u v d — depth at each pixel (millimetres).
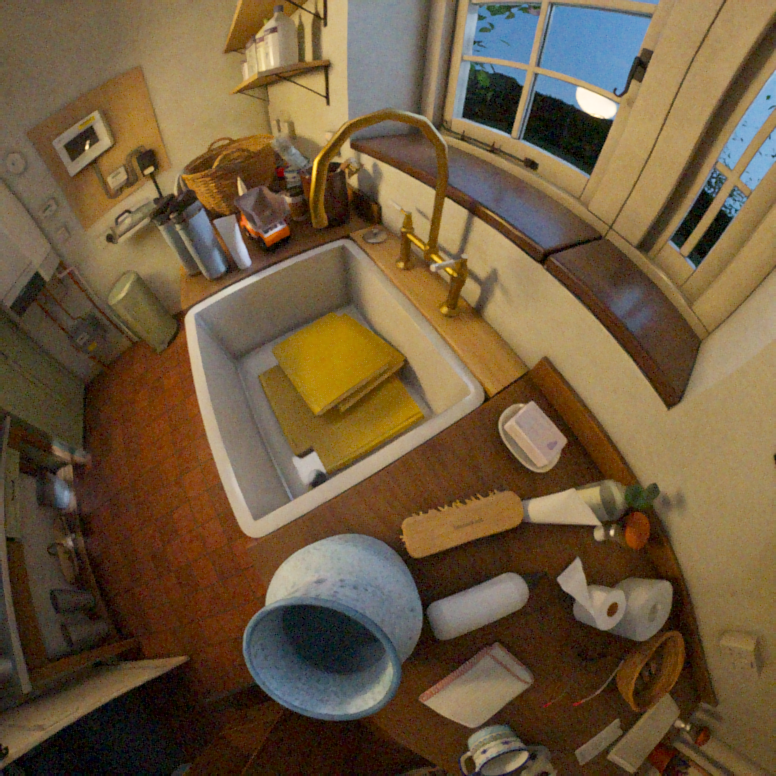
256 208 580
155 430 1292
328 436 637
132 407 1337
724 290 222
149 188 840
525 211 402
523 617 317
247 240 668
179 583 934
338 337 711
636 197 298
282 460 657
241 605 952
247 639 125
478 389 497
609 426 388
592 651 269
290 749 296
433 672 276
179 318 1674
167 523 1071
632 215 330
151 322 1332
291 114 738
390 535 373
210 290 573
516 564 357
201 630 832
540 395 488
